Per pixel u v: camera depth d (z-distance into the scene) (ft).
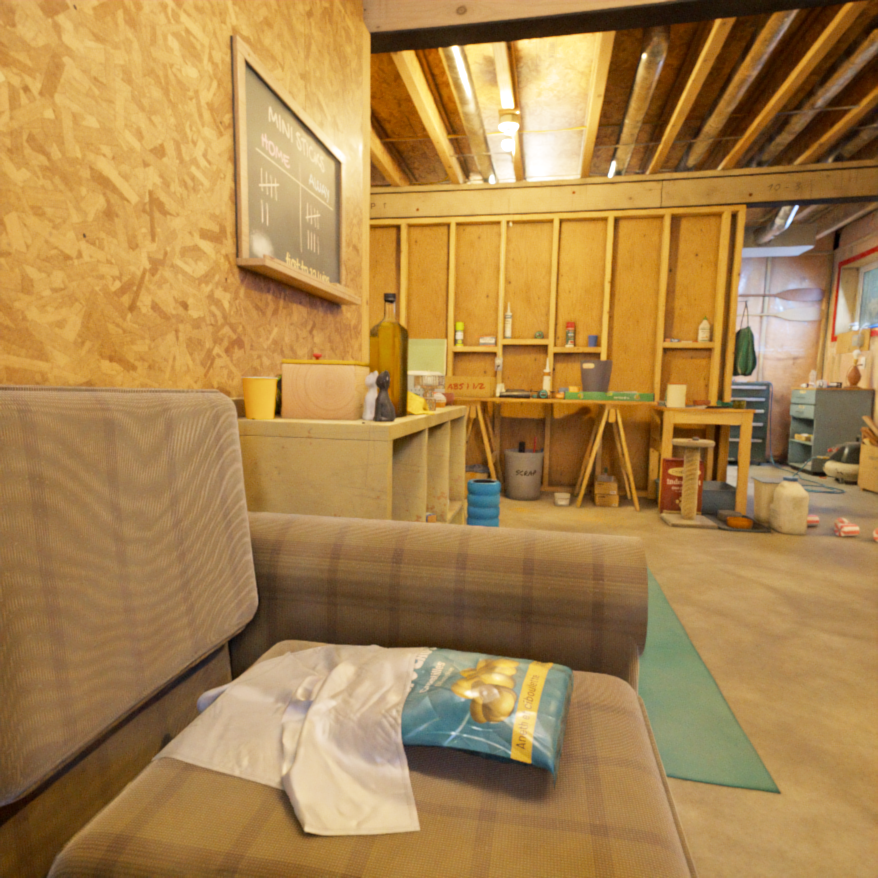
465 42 7.679
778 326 22.759
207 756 2.243
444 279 15.965
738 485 13.076
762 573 9.150
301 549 3.386
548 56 10.830
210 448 2.970
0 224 2.679
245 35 4.639
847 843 3.820
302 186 5.662
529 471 14.204
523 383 15.808
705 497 13.427
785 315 22.595
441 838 1.896
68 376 3.056
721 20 8.524
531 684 2.366
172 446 2.699
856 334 20.209
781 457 23.168
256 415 4.271
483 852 1.842
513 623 3.136
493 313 15.797
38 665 1.938
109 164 3.292
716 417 13.067
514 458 14.246
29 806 2.138
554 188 14.909
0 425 1.868
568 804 2.062
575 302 15.375
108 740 2.493
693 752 4.624
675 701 5.345
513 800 2.085
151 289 3.644
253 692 2.660
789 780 4.378
